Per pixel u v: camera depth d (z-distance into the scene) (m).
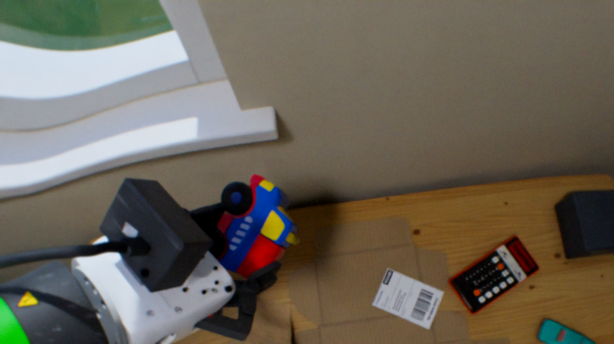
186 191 0.648
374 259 0.727
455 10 0.329
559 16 0.337
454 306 0.719
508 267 0.700
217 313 0.328
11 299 0.204
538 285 0.725
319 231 0.733
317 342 0.706
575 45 0.379
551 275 0.728
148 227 0.247
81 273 0.262
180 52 0.413
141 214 0.247
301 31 0.343
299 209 0.741
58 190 0.540
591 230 0.663
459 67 0.425
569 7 0.329
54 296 0.221
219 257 0.389
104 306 0.261
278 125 0.498
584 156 0.711
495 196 0.747
